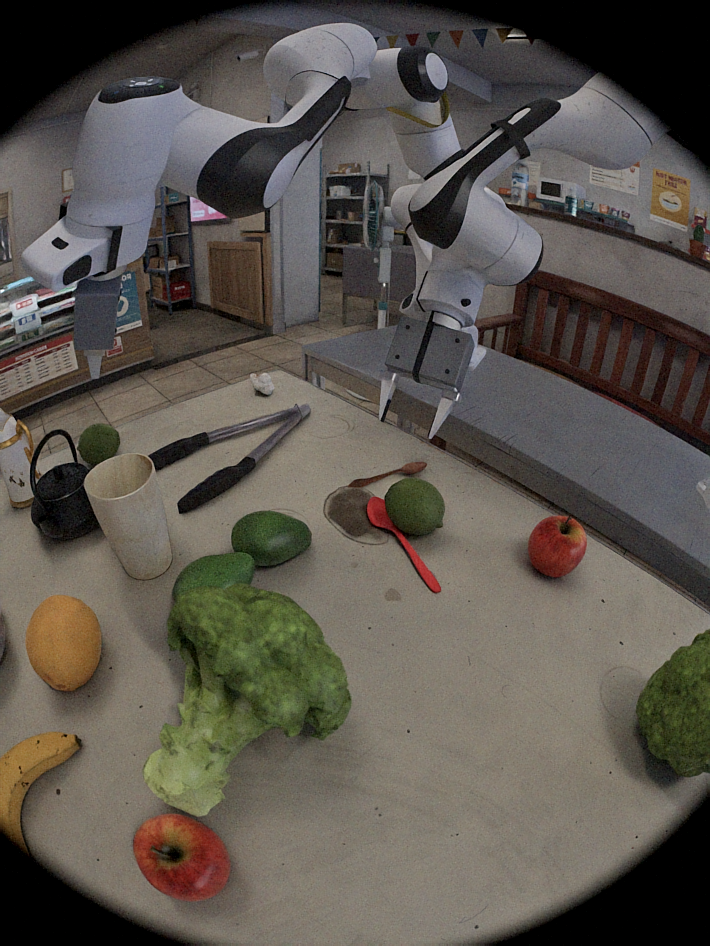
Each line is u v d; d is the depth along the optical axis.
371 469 0.601
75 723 0.282
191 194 0.325
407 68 0.381
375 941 0.157
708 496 0.508
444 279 0.514
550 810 0.232
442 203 0.392
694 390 1.434
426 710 0.321
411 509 0.459
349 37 0.320
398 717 0.317
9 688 0.292
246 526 0.422
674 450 0.644
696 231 1.107
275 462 0.611
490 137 0.345
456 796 0.255
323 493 0.556
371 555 0.469
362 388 0.858
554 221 1.633
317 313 3.803
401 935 0.160
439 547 0.480
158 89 0.199
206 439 0.638
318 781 0.270
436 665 0.357
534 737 0.290
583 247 1.588
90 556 0.449
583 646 0.360
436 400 0.742
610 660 0.342
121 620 0.382
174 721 0.302
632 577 0.428
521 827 0.225
